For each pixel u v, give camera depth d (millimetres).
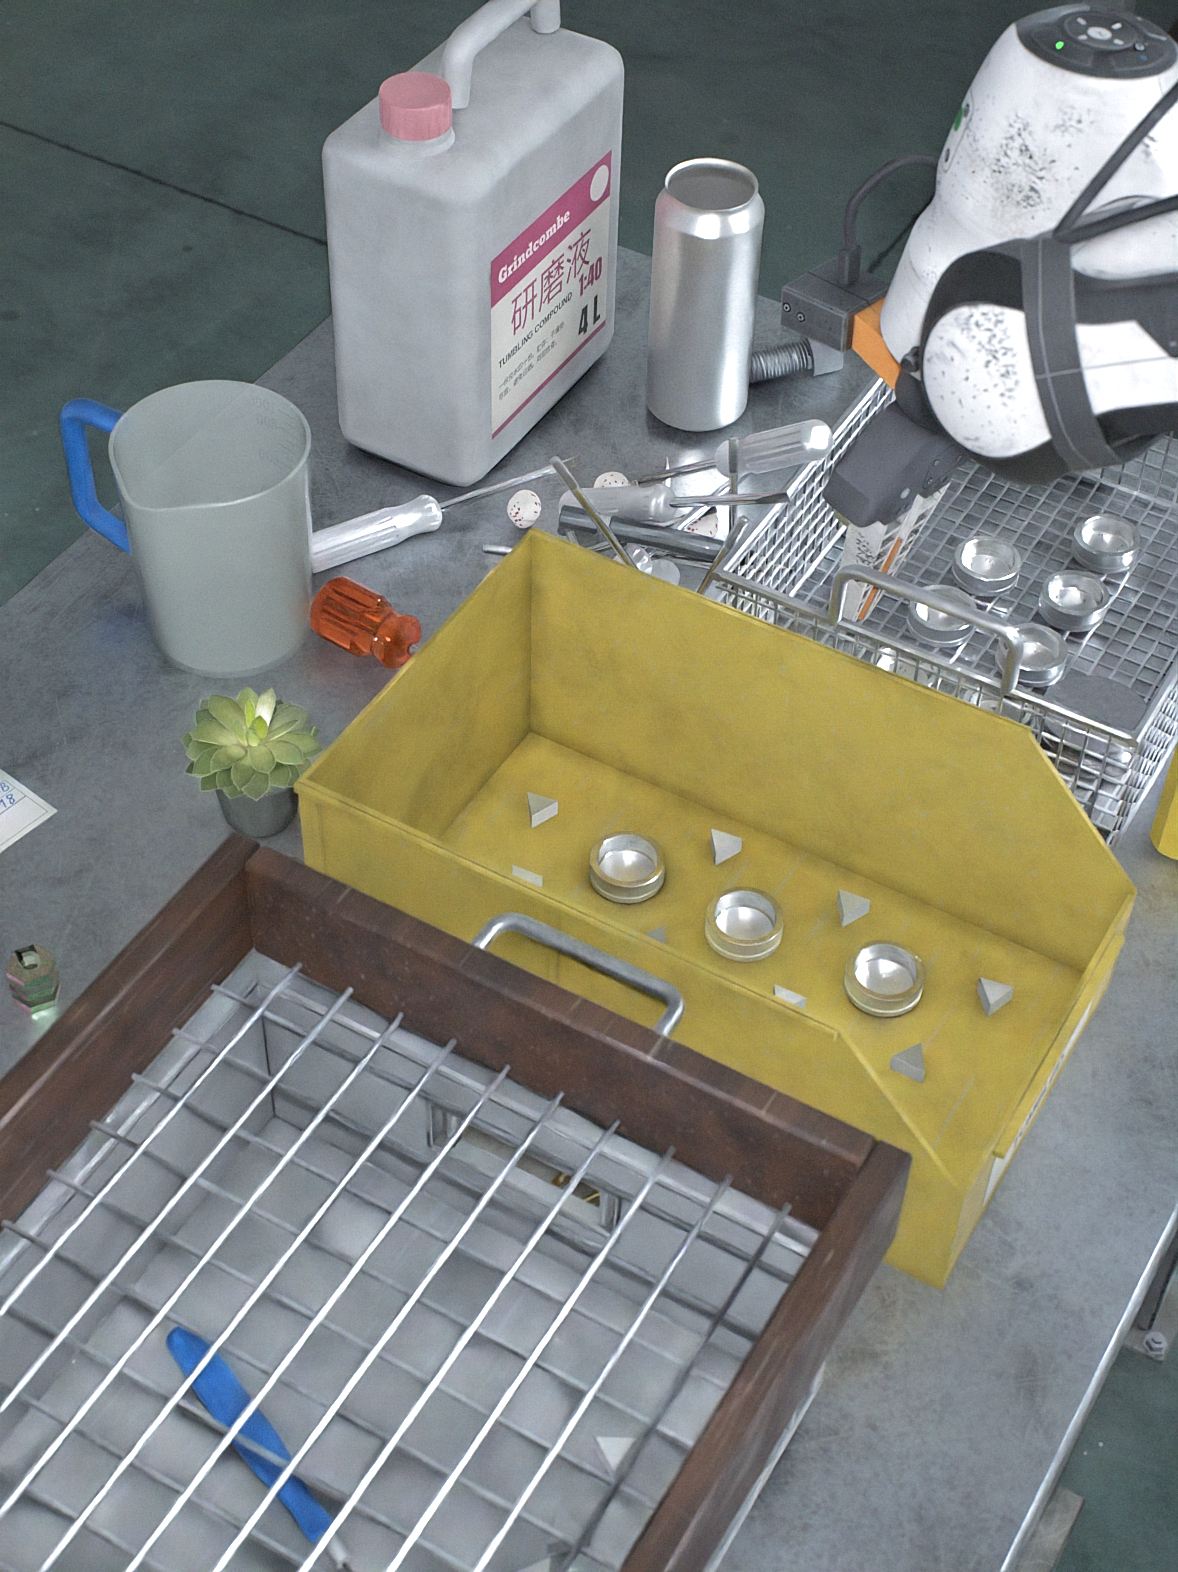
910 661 1262
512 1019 999
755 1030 1047
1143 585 1433
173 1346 1039
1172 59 1009
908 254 1107
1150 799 1319
